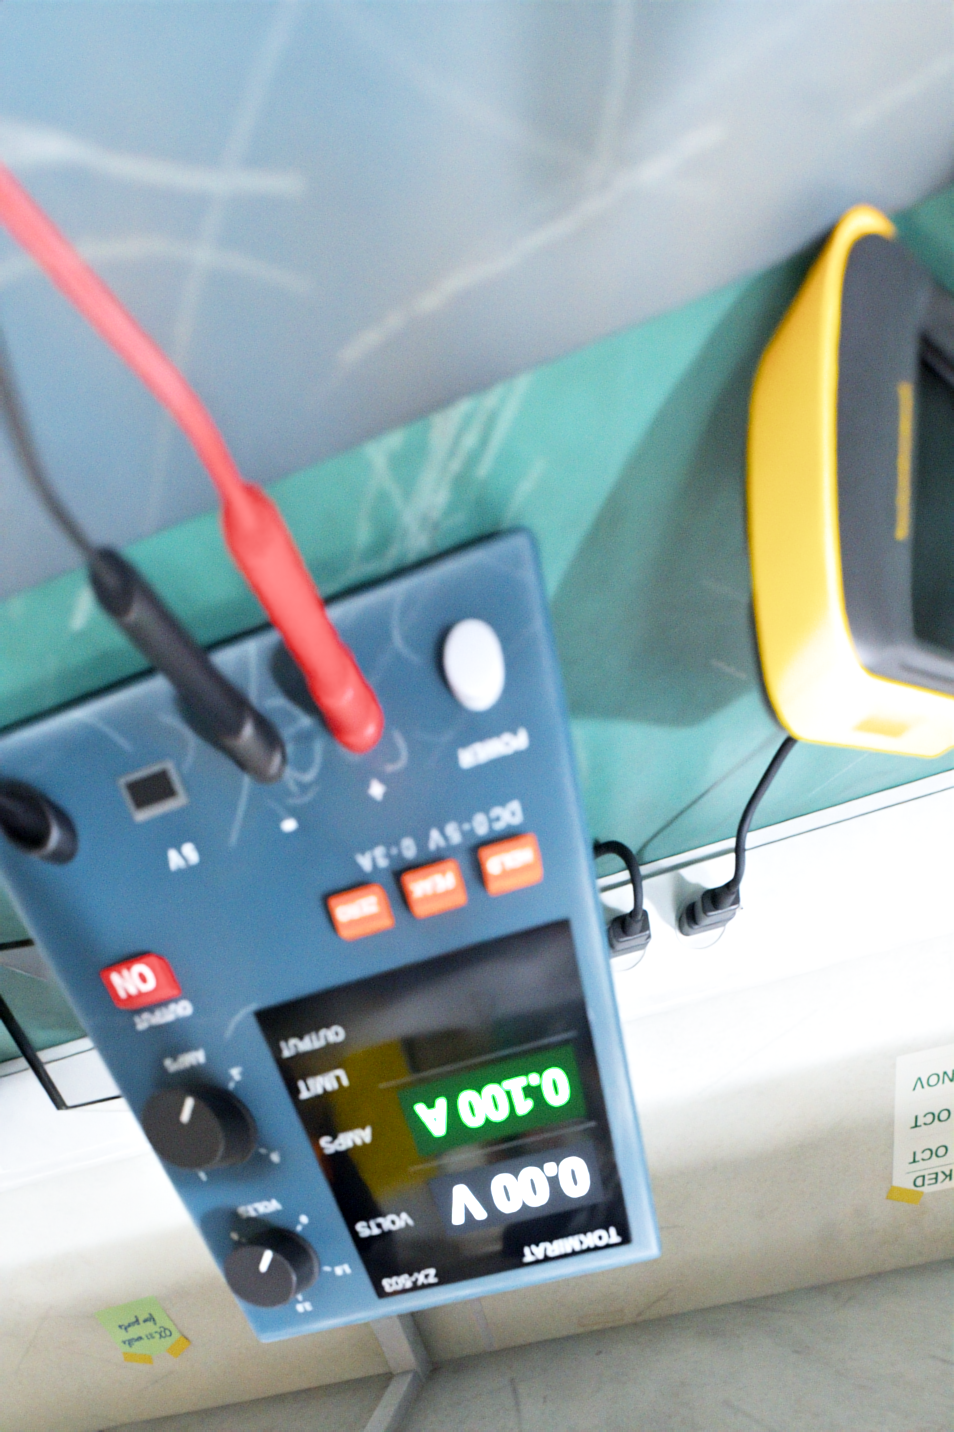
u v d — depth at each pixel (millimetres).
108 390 69
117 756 110
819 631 86
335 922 121
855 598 84
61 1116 348
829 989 354
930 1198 412
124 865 117
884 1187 410
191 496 82
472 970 123
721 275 73
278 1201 149
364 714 101
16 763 110
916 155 67
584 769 185
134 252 60
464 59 54
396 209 61
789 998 357
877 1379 312
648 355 81
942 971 348
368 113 55
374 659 103
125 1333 482
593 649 134
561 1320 466
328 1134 140
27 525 81
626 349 80
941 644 102
